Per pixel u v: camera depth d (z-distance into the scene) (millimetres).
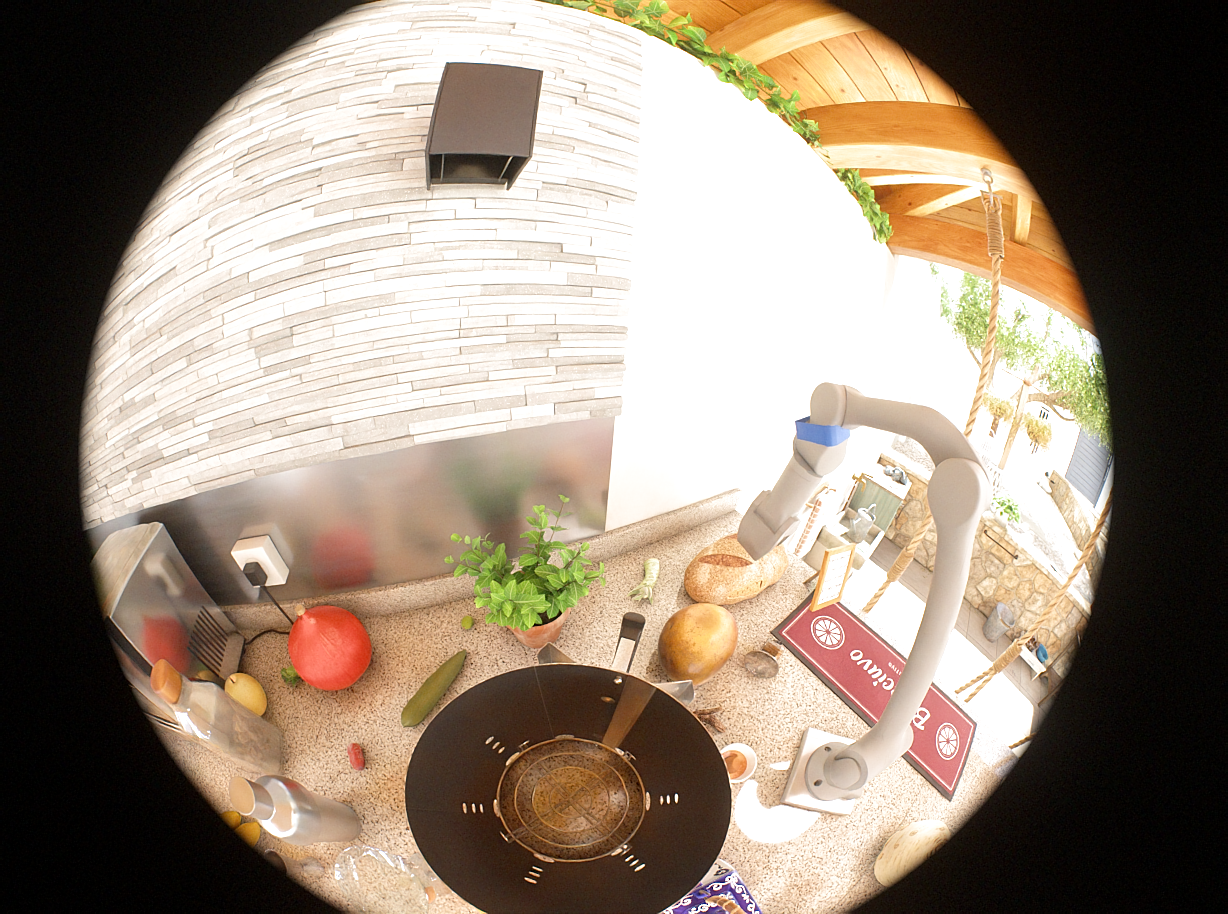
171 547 146
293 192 141
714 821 91
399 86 123
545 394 431
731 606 556
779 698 363
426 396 353
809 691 360
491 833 138
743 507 924
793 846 122
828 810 150
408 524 435
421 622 475
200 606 181
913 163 216
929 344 1866
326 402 292
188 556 202
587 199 318
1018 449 1976
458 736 158
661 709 176
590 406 469
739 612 541
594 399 473
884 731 155
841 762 170
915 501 1726
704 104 291
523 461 485
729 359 604
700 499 777
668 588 604
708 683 409
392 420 343
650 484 659
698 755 144
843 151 348
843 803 148
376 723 281
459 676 396
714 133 334
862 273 746
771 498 467
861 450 1518
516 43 132
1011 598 692
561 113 233
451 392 368
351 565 408
